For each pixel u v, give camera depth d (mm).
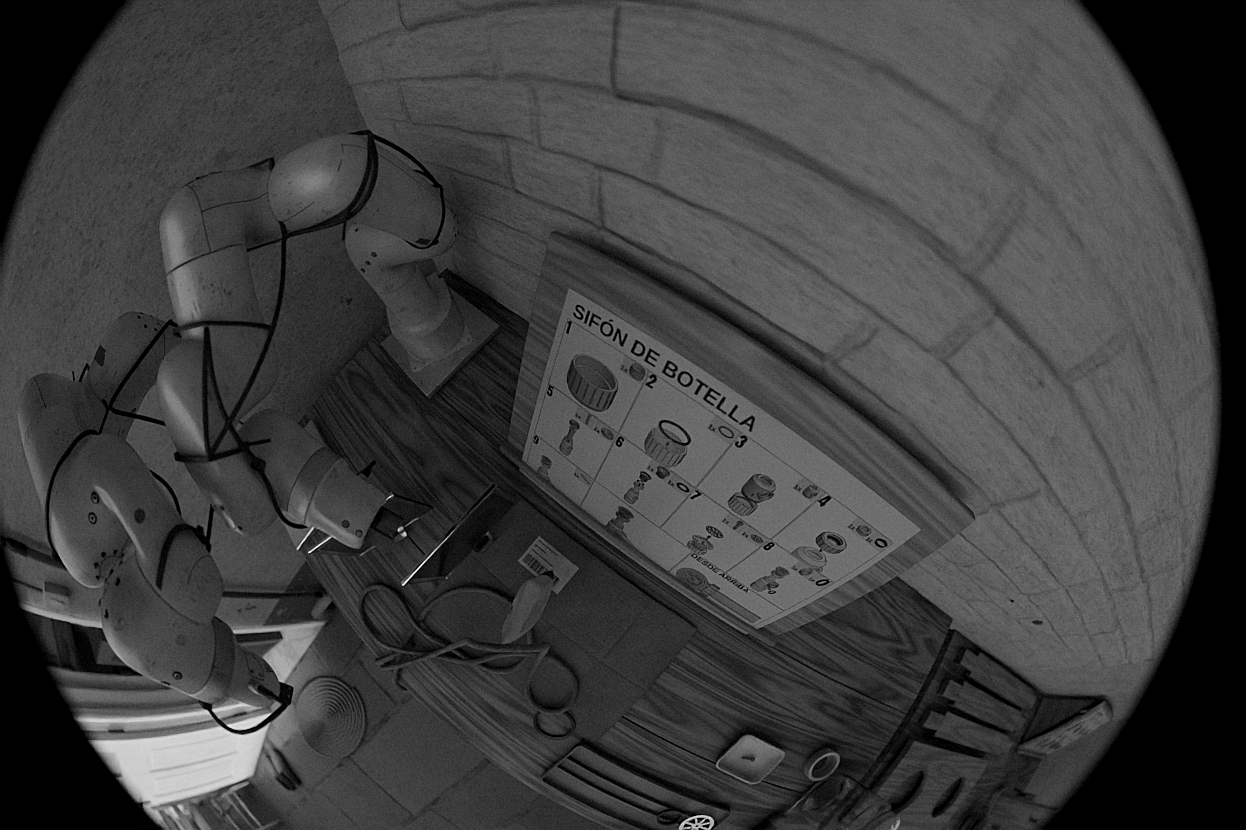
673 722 362
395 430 560
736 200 211
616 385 363
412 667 392
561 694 384
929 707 314
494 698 380
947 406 195
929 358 189
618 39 150
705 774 313
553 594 449
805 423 270
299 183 173
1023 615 201
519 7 155
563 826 702
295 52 214
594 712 371
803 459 282
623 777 317
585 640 420
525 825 697
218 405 145
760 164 179
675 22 124
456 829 641
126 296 172
